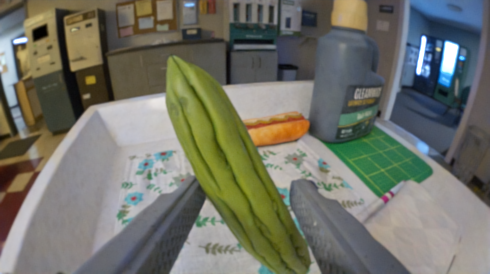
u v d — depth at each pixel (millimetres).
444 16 2694
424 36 3744
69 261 139
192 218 86
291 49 3066
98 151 310
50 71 1668
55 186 179
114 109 382
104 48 2021
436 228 169
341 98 335
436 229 168
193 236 220
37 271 94
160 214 64
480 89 1004
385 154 358
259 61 2603
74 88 2079
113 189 279
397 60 2054
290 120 392
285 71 2884
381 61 2335
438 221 177
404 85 4564
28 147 1778
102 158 312
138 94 2211
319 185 295
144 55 2018
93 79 2059
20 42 5078
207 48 2220
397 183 281
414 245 159
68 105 1959
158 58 2092
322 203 77
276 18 2425
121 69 1996
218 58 2322
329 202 78
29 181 1272
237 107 459
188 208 81
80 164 247
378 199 259
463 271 110
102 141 338
